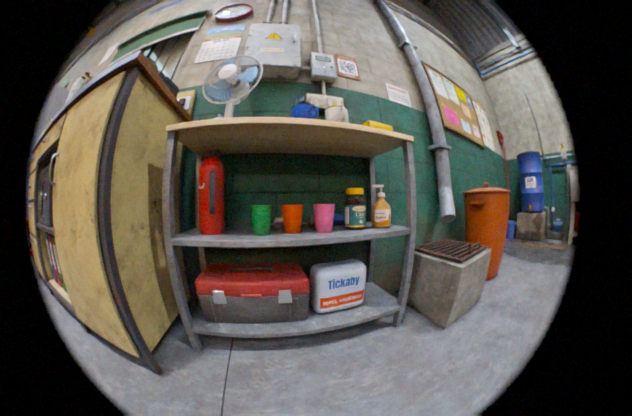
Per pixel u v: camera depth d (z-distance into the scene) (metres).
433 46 1.171
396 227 0.643
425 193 0.991
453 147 1.081
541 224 0.625
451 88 1.132
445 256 0.574
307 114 0.551
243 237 0.527
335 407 0.238
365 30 0.957
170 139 0.435
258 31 0.685
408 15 1.097
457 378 0.174
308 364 0.441
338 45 0.899
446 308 0.481
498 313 0.331
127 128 0.299
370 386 0.299
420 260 0.698
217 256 0.762
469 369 0.175
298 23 0.850
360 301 0.632
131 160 0.346
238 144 0.656
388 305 0.612
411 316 0.633
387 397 0.234
